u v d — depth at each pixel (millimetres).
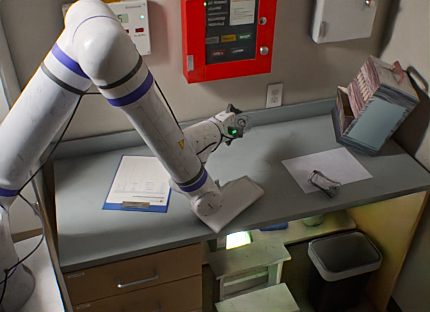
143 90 1118
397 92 1731
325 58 2011
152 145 1253
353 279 2197
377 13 1958
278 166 1862
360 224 2376
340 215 2471
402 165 1879
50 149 1857
